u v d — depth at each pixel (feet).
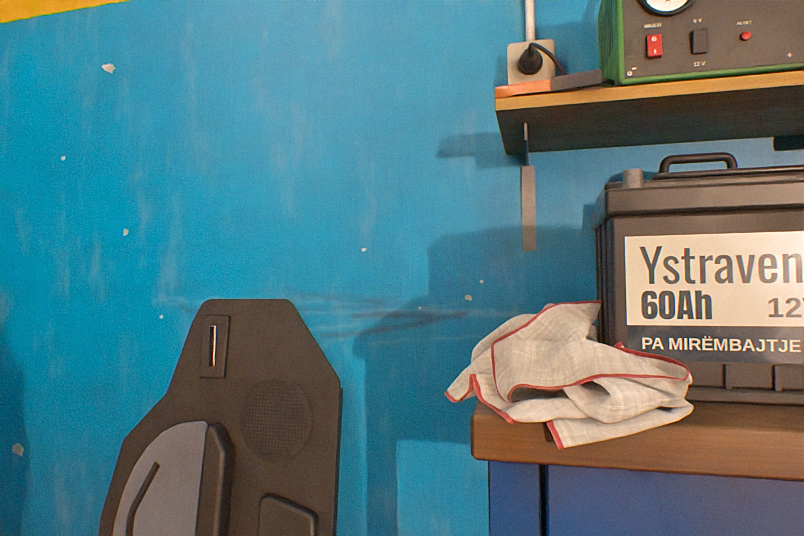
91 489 3.895
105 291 3.902
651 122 2.535
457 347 3.236
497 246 3.189
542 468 2.373
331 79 3.487
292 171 3.542
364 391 3.379
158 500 3.403
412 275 3.317
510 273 3.166
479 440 1.246
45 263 4.051
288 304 3.473
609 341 1.484
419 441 3.281
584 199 3.070
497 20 3.221
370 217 3.396
